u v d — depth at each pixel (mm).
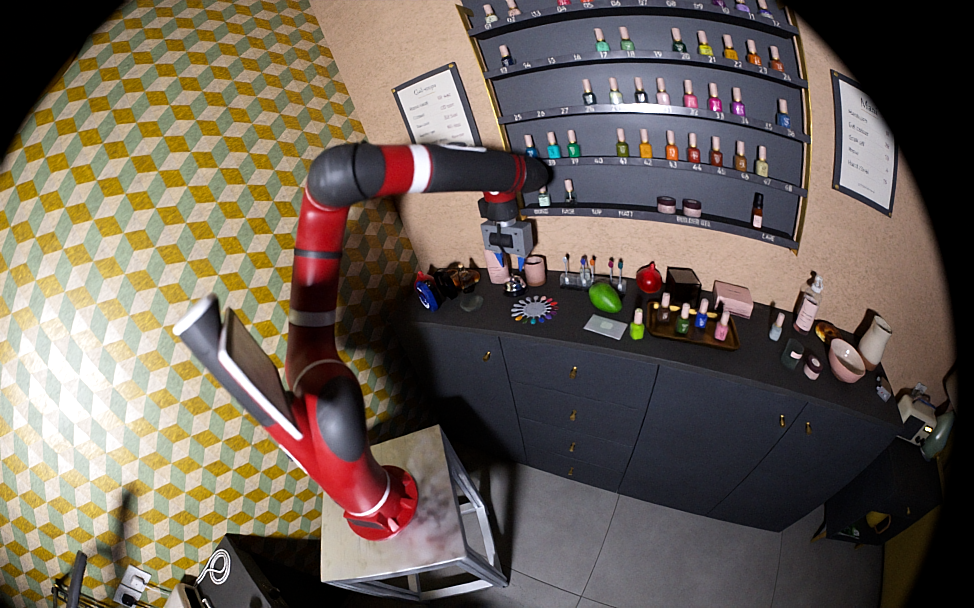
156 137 311
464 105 612
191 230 499
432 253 1147
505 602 1015
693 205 481
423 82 585
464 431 1394
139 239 389
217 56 301
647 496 1000
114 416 414
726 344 521
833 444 341
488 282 987
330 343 619
